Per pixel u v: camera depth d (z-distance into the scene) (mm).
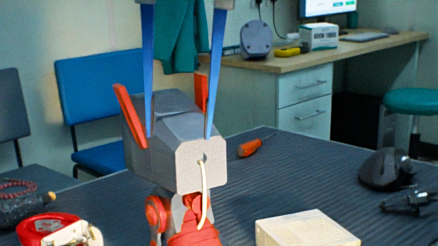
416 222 858
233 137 1276
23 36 2234
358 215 886
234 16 3003
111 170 2198
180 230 634
